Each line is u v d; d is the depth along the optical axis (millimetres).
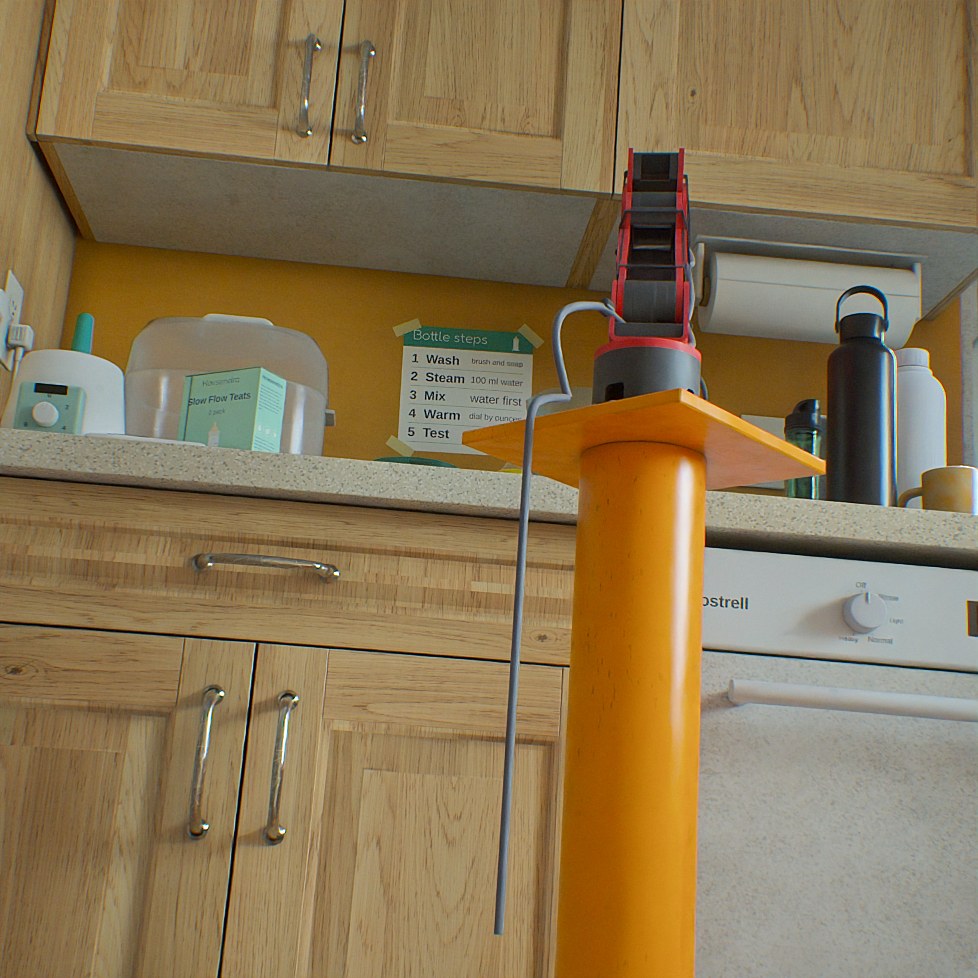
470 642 1376
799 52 1893
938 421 1702
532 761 1358
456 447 2048
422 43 1856
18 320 1799
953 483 1509
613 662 1093
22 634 1346
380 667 1363
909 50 1906
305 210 1931
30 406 1450
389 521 1400
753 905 1324
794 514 1398
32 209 1839
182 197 1921
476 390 2070
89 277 2075
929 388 1706
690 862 1073
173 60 1819
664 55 1875
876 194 1847
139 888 1304
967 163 1877
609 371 1173
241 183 1866
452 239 1988
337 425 2048
